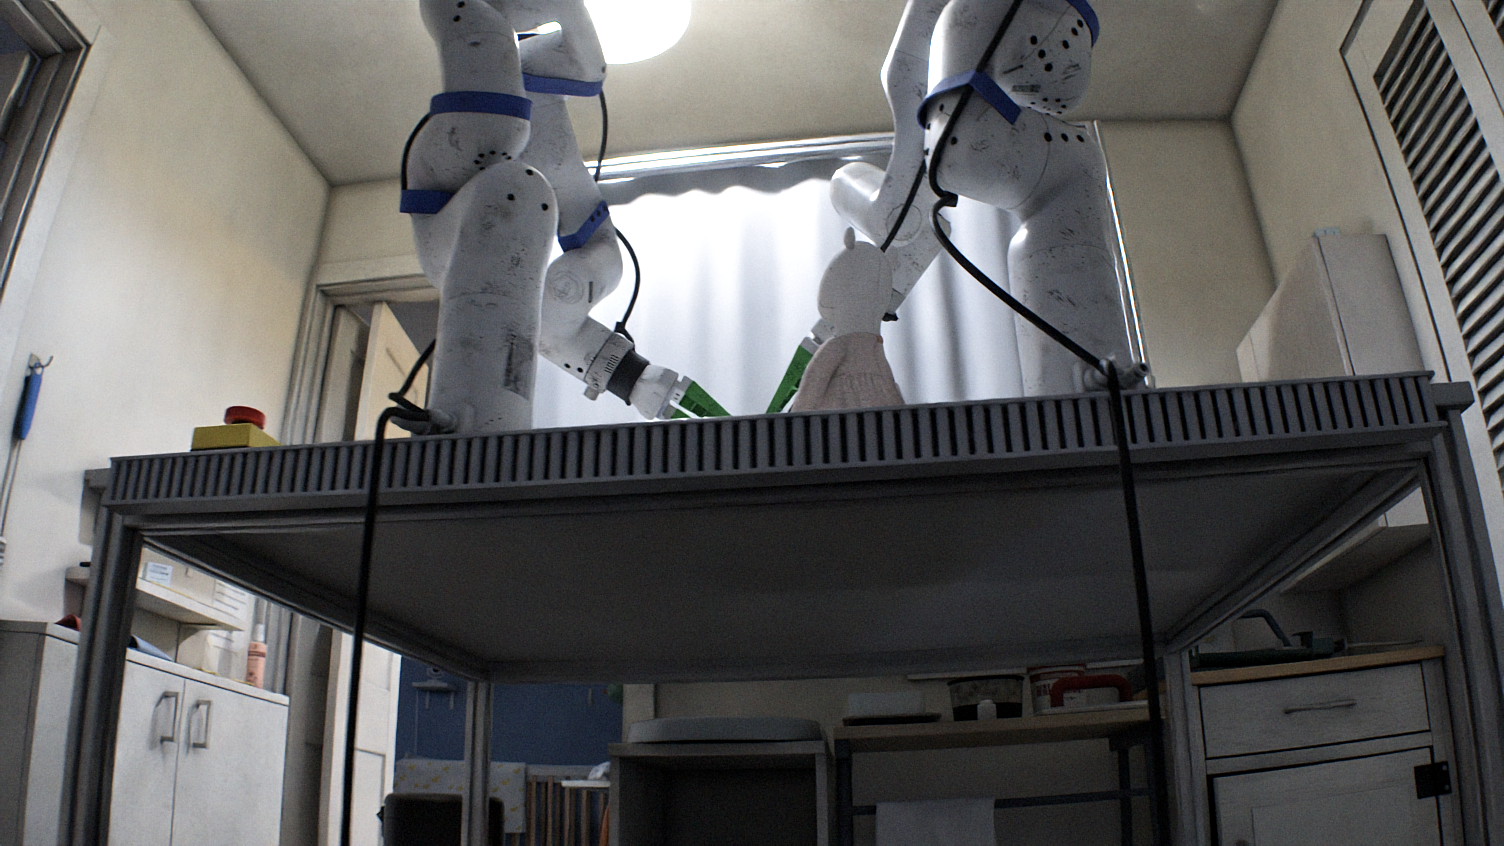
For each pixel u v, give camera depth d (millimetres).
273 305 2573
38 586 1653
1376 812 1556
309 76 2448
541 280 964
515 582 1131
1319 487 860
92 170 1846
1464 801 1543
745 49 2430
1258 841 1548
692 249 1950
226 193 2352
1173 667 1486
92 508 1828
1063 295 827
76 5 1741
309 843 2404
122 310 1950
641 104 2619
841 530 946
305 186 2751
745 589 1162
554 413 1860
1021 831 2035
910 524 932
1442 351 1647
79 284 1812
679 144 2781
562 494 754
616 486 737
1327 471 716
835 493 743
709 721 1726
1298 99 2164
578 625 1357
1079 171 880
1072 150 881
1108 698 2115
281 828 2300
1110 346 808
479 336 895
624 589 1160
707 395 1264
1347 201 1980
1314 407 672
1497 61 1358
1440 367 1648
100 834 743
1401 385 667
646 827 1938
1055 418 697
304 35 2308
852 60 2467
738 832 2085
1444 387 687
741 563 1054
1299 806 1567
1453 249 1578
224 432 886
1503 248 1728
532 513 779
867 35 2382
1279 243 2376
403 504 777
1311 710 1659
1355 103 1878
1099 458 695
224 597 2270
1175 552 1055
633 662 1619
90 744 752
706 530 942
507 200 943
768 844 2068
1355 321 1766
